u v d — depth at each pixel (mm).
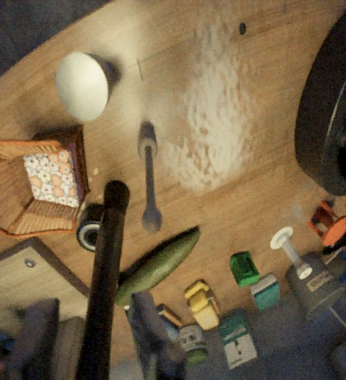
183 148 187
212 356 485
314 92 161
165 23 129
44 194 144
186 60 145
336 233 260
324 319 429
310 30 144
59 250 230
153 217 83
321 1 130
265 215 271
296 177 241
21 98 135
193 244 242
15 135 148
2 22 657
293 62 159
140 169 191
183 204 227
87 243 196
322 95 152
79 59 81
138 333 72
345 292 443
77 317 292
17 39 711
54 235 216
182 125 174
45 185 141
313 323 436
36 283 231
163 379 55
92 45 128
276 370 406
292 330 449
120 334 405
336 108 140
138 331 73
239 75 158
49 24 717
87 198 197
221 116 176
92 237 203
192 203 229
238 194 236
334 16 138
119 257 137
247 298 430
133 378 512
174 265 240
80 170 163
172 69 147
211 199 232
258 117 184
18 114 140
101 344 89
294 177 240
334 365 348
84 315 296
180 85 155
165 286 323
